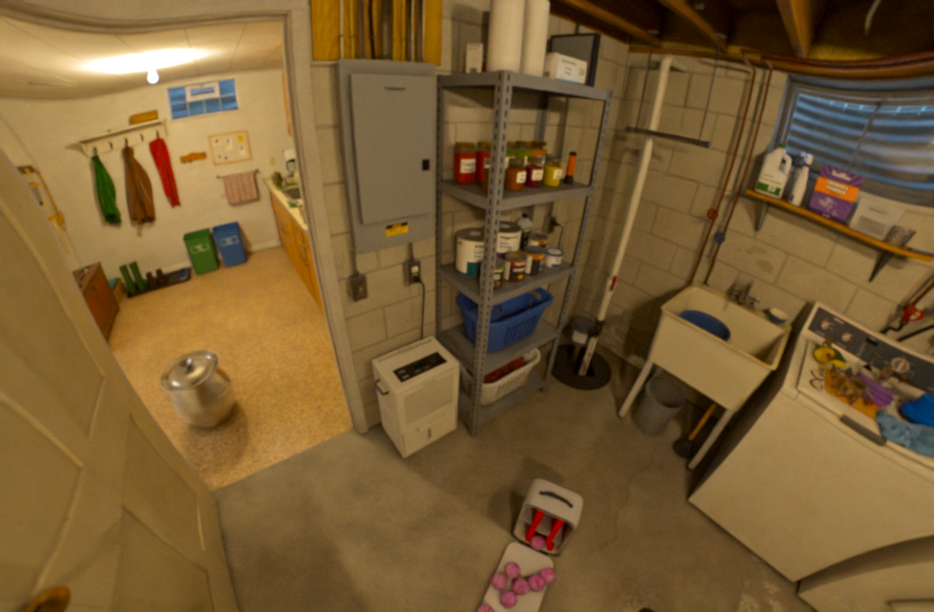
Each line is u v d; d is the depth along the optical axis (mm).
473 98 1354
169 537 845
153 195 3006
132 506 719
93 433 667
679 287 2040
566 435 1949
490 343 1725
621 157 2087
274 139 3576
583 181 2096
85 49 1050
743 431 1346
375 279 1494
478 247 1494
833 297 1307
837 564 960
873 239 982
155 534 787
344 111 1016
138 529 709
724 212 1680
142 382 2050
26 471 437
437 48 1141
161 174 2898
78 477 553
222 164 3348
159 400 1940
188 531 1025
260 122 3391
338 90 1004
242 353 2420
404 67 1056
